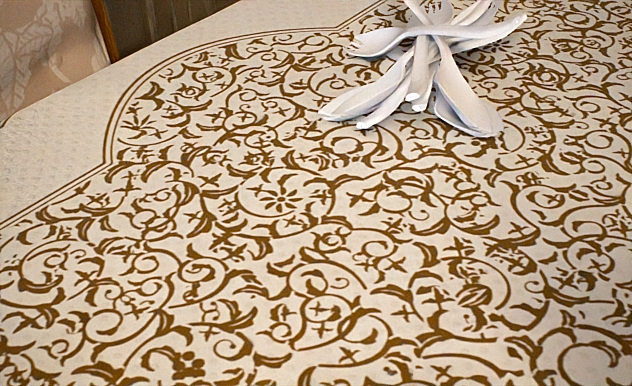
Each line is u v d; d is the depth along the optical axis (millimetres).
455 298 456
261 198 529
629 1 717
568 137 568
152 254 492
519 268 472
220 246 496
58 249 499
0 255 496
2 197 540
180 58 667
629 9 706
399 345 432
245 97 622
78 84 640
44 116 606
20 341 444
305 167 552
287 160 559
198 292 467
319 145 571
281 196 530
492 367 419
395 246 490
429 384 412
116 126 598
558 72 633
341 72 644
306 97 619
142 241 502
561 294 455
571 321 440
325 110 597
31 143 583
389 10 721
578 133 571
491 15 637
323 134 581
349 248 490
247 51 675
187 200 530
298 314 451
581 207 511
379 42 660
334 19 713
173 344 438
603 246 483
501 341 431
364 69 647
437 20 657
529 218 505
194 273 479
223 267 482
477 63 647
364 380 415
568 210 509
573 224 499
